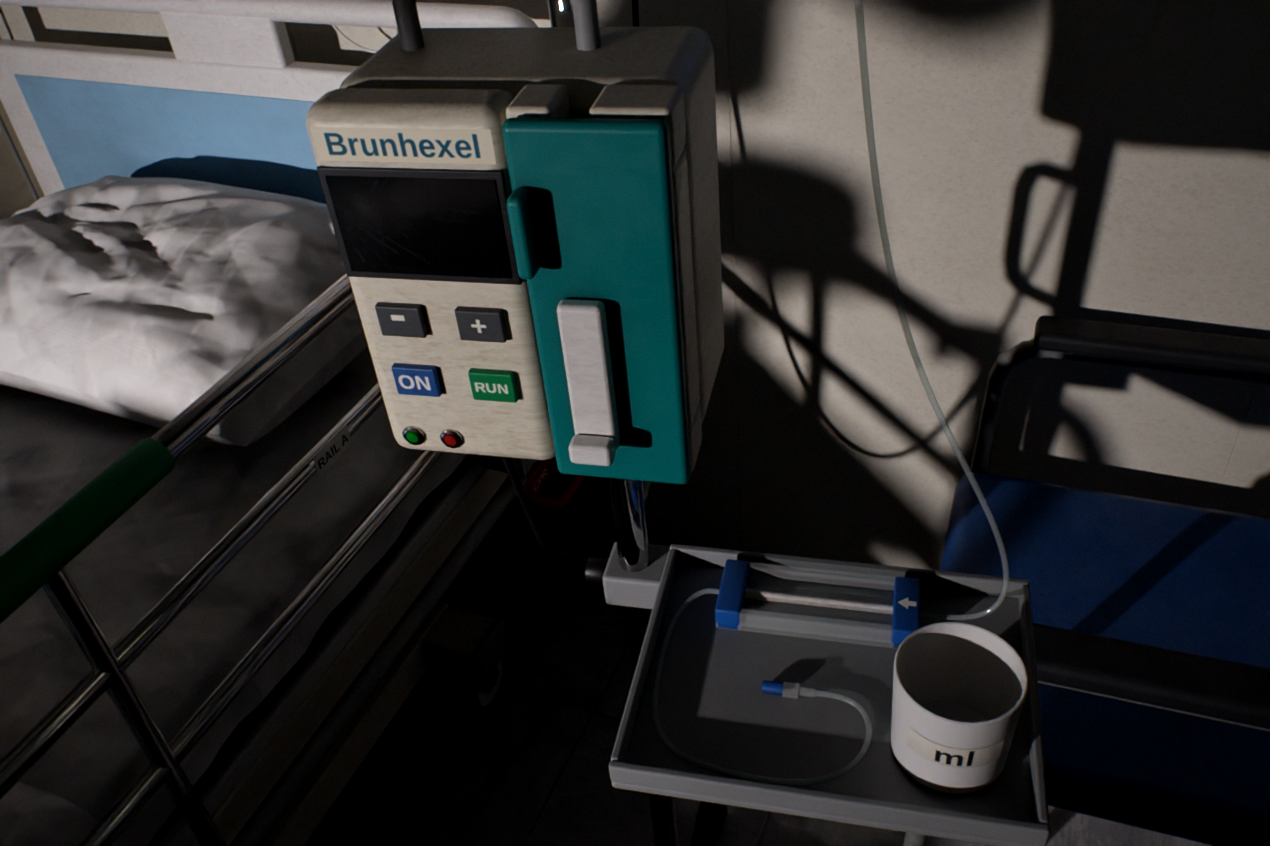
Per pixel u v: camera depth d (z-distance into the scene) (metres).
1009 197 1.183
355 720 1.397
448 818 1.508
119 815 0.789
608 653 1.723
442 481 1.203
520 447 0.568
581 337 0.491
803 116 1.219
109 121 1.505
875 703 0.701
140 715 0.785
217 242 1.203
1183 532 1.197
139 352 1.082
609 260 0.474
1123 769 0.970
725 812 1.453
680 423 0.524
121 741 0.854
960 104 1.142
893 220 1.253
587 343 0.493
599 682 1.678
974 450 1.320
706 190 0.532
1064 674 0.820
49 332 1.126
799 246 1.323
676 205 0.465
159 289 1.129
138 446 0.750
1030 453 1.376
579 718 1.627
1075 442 1.340
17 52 1.495
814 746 0.678
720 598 0.757
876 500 1.525
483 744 1.602
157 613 0.790
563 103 0.465
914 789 0.649
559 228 0.469
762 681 0.711
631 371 0.510
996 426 1.288
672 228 0.460
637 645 0.878
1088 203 1.154
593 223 0.464
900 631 0.722
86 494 0.712
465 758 1.585
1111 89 1.076
